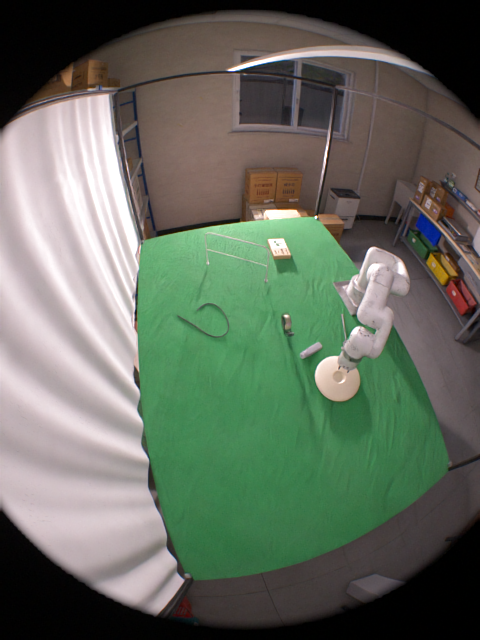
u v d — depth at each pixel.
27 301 0.295
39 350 0.308
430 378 1.783
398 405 0.818
